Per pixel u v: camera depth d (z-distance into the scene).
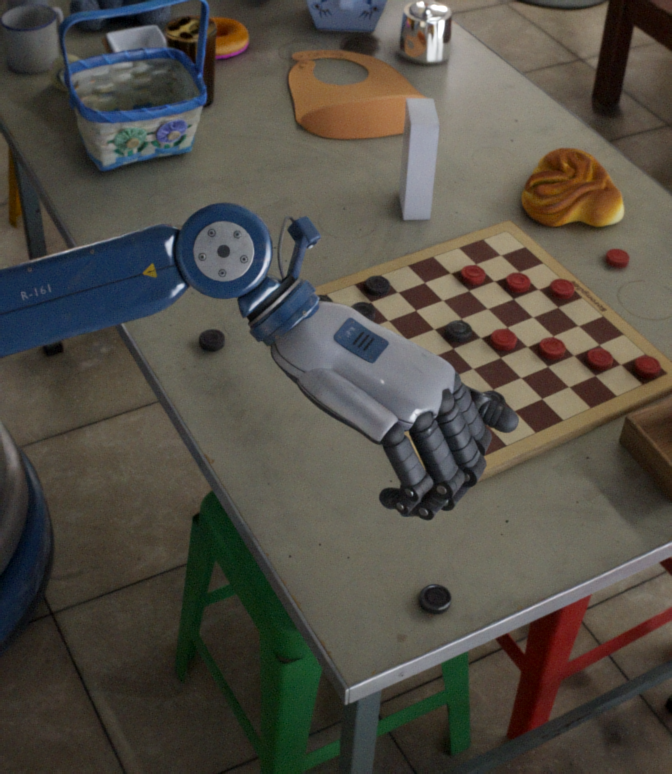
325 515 1.258
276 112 1.830
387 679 1.129
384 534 1.242
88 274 0.979
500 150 1.773
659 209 1.680
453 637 1.152
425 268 1.546
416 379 0.998
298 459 1.314
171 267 0.981
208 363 1.419
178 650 1.916
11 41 1.863
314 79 1.901
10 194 2.779
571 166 1.666
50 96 1.850
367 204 1.661
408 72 1.933
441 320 1.473
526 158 1.760
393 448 0.975
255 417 1.358
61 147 1.745
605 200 1.624
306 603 1.176
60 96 1.851
